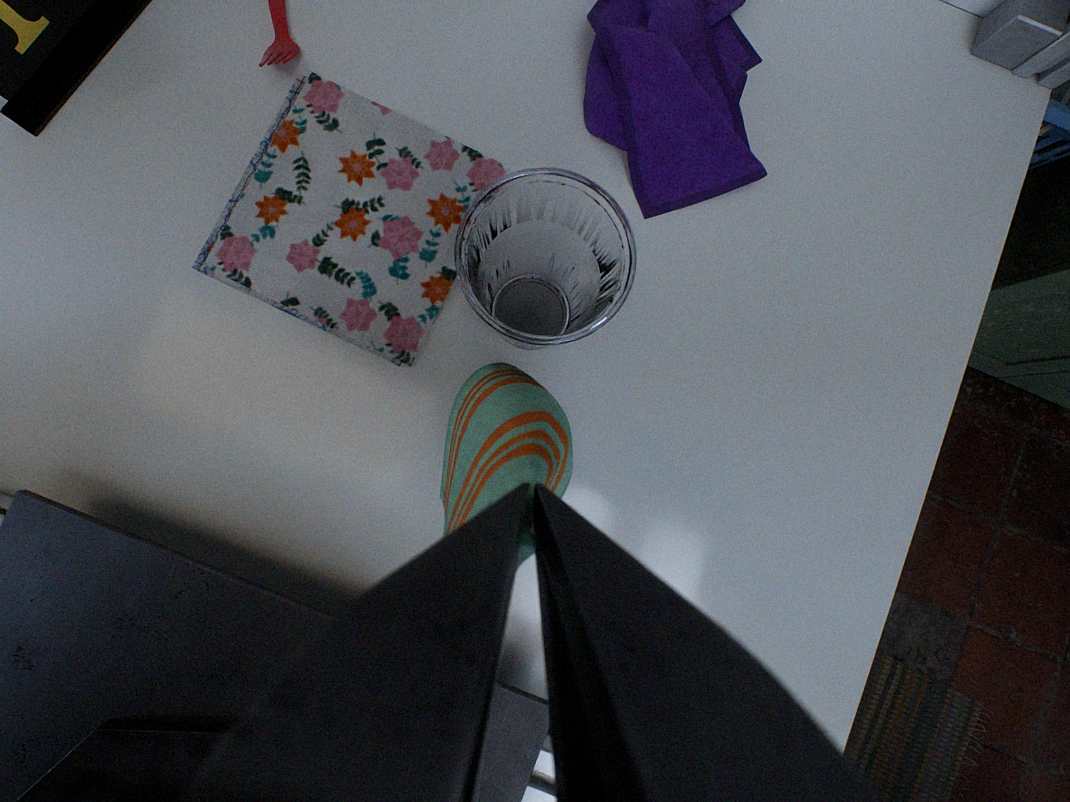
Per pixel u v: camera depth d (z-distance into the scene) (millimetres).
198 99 345
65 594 272
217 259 334
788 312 348
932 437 344
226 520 323
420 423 332
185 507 322
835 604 332
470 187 345
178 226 337
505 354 338
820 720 326
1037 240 804
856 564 335
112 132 341
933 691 1176
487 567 64
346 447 329
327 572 322
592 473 334
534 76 355
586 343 341
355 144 344
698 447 338
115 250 334
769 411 342
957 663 1188
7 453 321
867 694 1170
